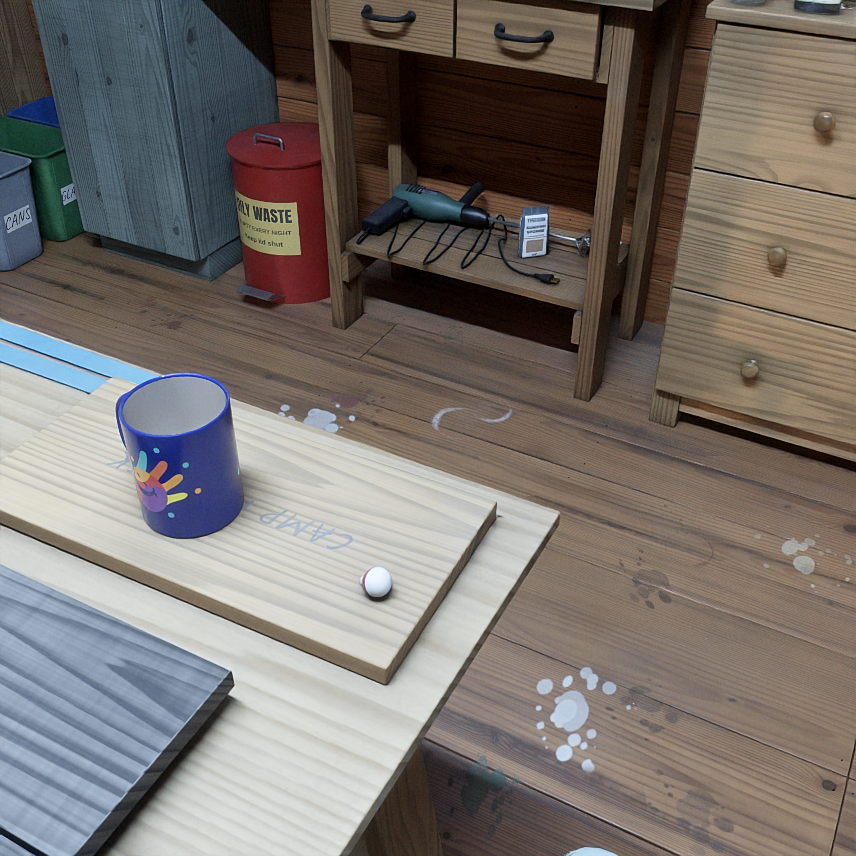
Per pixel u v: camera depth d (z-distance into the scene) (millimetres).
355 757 612
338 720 634
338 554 730
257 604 689
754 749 1438
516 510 798
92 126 2417
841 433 1861
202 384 745
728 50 1583
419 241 2272
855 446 1889
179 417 766
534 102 2257
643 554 1767
